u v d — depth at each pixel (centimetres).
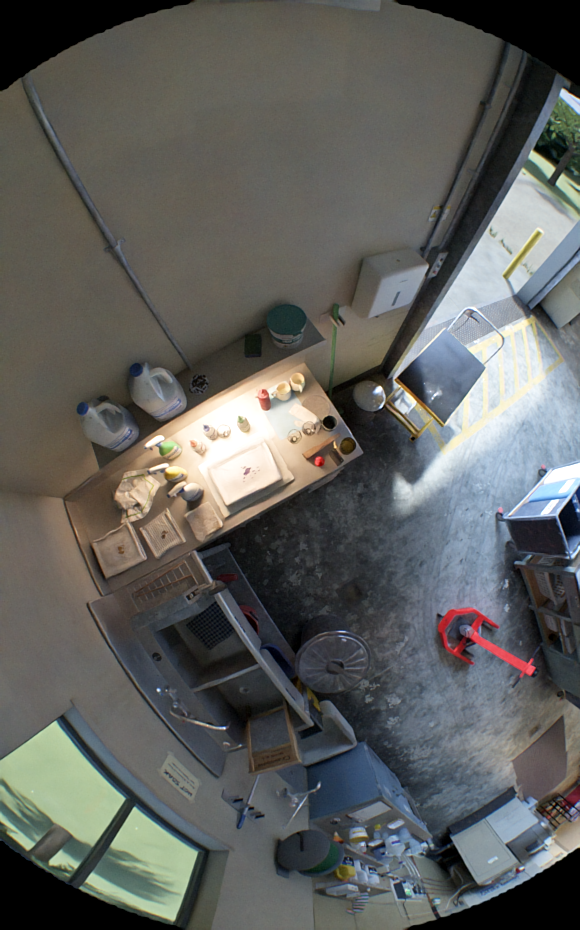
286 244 75.5
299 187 54.9
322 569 224.4
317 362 174.0
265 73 18.5
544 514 165.6
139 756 70.9
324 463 149.4
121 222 41.9
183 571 138.8
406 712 197.6
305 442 151.3
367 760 156.0
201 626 159.6
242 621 150.1
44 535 108.0
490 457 240.0
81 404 78.0
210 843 49.1
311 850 57.2
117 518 144.0
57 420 86.2
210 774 93.4
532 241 205.5
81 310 56.8
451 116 32.3
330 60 16.1
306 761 172.4
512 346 263.3
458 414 247.0
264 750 108.6
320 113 32.2
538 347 265.1
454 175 59.6
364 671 157.1
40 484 110.4
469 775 170.7
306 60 15.9
